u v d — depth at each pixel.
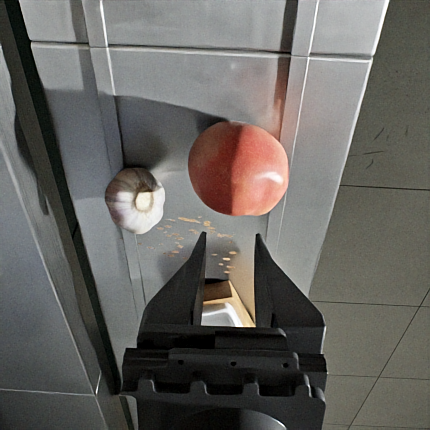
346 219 1.697
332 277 1.938
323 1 0.334
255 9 0.340
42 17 0.351
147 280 0.578
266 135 0.379
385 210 1.656
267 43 0.358
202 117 0.408
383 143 1.455
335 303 2.066
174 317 0.204
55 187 0.517
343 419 2.954
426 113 1.372
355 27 0.346
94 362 0.675
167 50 0.367
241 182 0.360
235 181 0.360
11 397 0.711
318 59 0.366
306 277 0.559
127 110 0.406
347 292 2.006
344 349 2.342
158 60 0.372
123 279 0.578
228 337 0.196
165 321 0.201
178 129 0.418
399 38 1.218
